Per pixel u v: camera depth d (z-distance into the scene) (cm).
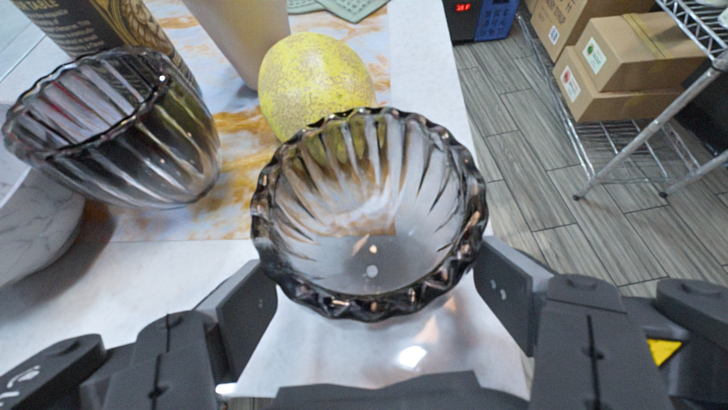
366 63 26.3
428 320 15.1
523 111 141.4
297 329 15.5
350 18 29.7
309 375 14.4
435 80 24.3
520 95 146.9
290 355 14.9
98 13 16.8
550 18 132.9
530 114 140.0
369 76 17.5
